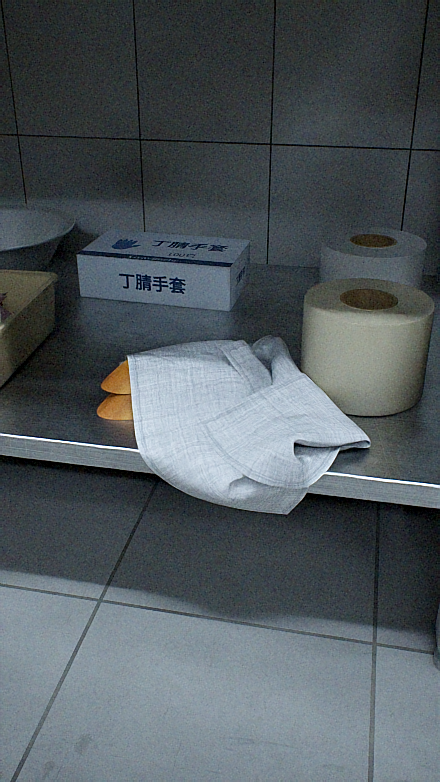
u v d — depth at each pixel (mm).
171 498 982
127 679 724
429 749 657
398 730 673
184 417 698
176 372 727
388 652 753
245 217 1137
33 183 1184
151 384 719
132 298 998
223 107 1068
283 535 915
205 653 752
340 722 681
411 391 731
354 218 1103
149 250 1002
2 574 855
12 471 1038
